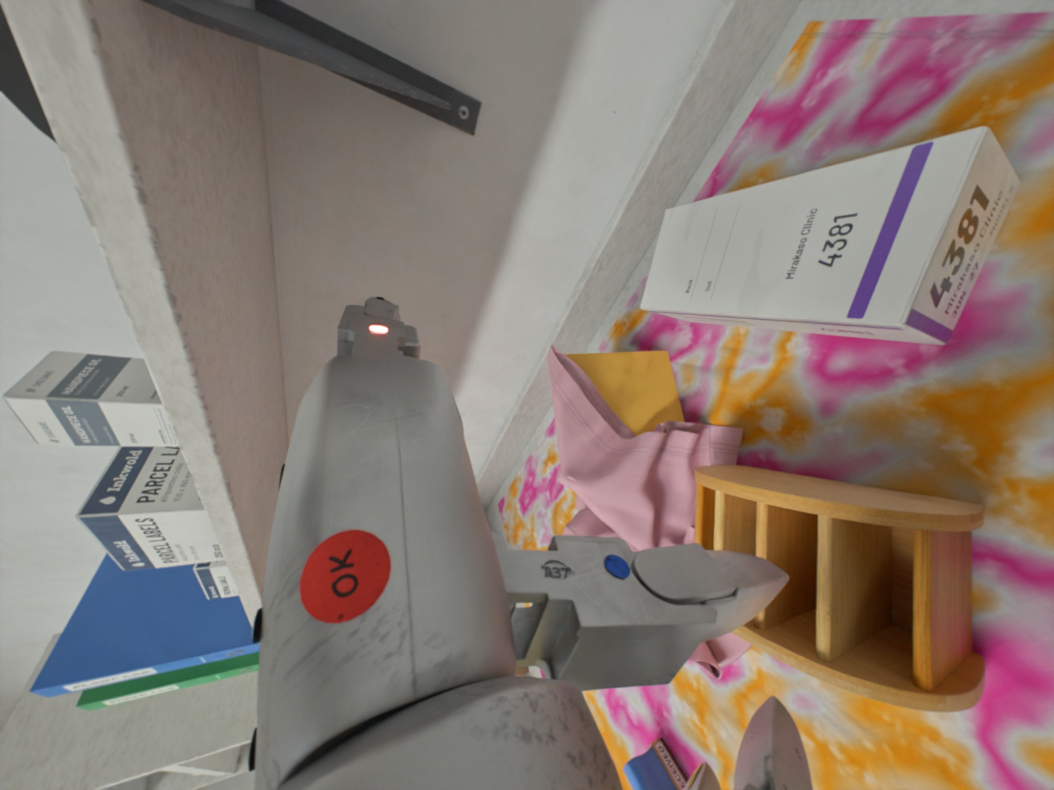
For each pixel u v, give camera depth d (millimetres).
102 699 570
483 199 387
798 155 308
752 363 330
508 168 372
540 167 380
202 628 571
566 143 371
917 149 186
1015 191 201
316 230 364
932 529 172
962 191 173
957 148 173
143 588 582
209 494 282
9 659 822
